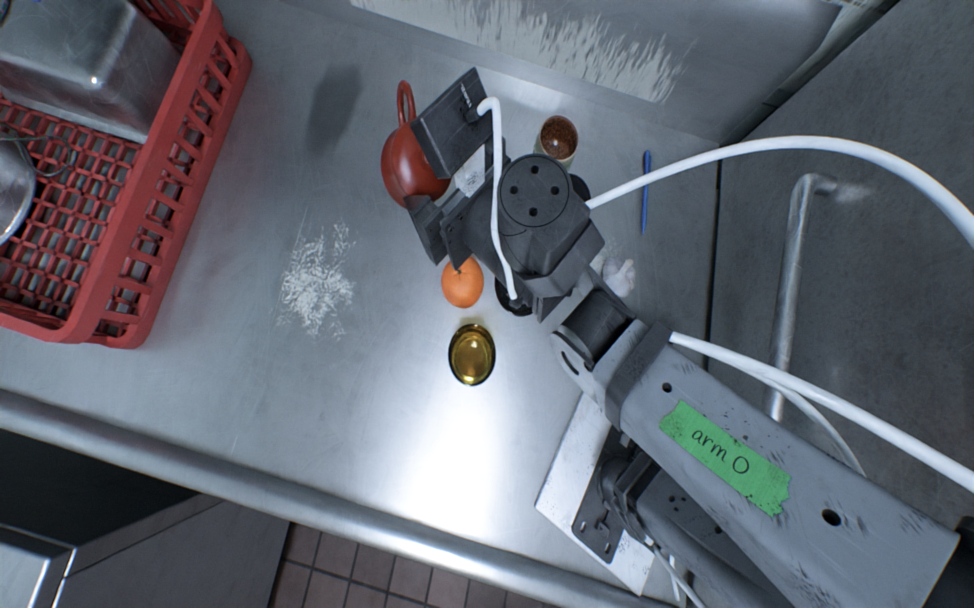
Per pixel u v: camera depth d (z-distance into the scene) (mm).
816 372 387
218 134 582
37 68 483
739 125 641
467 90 269
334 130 611
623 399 233
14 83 537
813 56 501
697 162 255
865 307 351
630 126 647
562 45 567
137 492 644
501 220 245
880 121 371
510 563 485
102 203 557
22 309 496
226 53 568
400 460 523
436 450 528
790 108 499
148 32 533
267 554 1031
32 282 537
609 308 278
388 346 551
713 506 193
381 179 600
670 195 627
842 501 159
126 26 506
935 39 335
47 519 512
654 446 222
